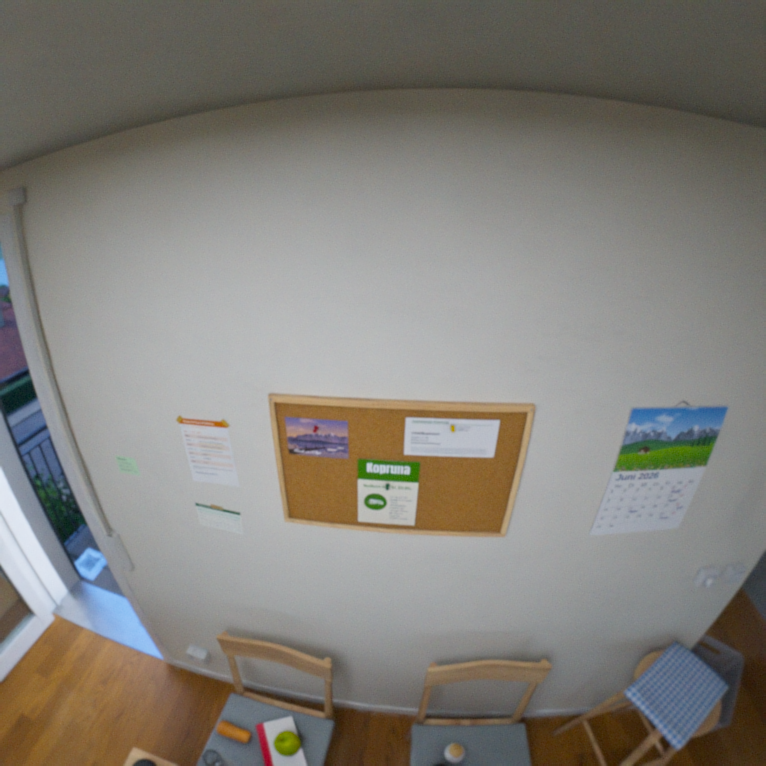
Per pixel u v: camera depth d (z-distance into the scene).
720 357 0.672
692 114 0.532
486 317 0.766
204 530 1.152
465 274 0.746
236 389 0.938
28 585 1.665
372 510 0.970
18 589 1.595
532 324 0.751
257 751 0.981
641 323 0.697
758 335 0.632
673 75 0.396
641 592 0.935
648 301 0.679
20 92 0.414
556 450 0.831
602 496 0.847
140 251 0.865
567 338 0.744
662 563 0.884
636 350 0.717
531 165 0.650
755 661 1.150
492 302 0.754
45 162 0.834
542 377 0.782
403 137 0.681
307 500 1.001
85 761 1.082
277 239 0.796
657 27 0.285
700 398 0.713
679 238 0.622
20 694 1.306
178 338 0.923
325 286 0.810
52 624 1.763
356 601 1.139
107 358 0.994
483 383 0.813
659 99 0.507
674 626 0.967
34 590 1.698
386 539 1.015
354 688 1.388
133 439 1.076
